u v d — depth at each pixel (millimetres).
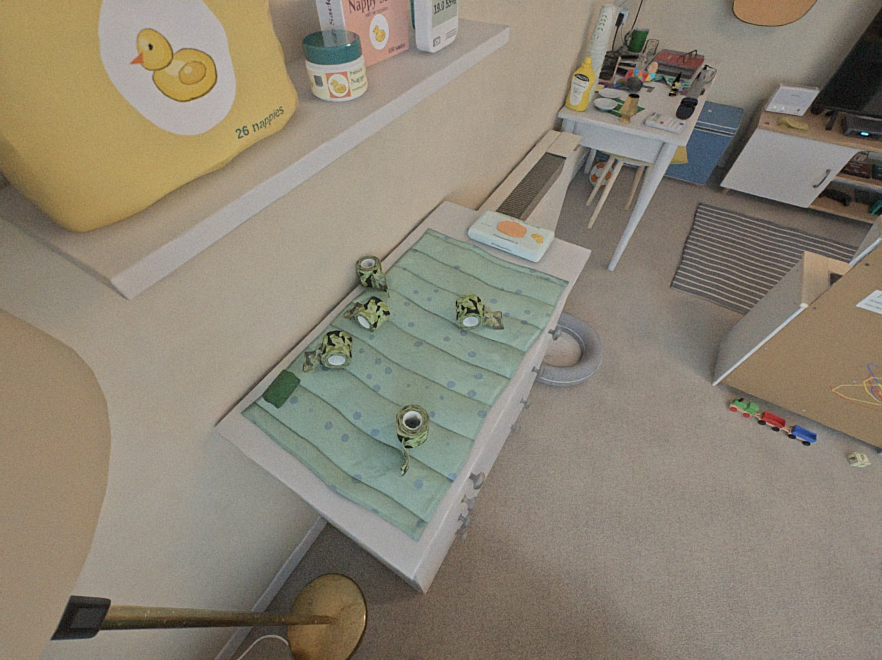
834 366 1324
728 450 1486
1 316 215
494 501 1387
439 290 853
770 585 1219
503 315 805
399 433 605
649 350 1778
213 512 787
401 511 573
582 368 1581
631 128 1559
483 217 969
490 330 781
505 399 688
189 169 320
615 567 1256
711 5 2231
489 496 1398
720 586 1220
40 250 379
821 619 1165
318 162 378
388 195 852
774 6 2010
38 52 222
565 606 1195
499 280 868
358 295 846
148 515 641
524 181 1416
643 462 1464
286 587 1238
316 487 600
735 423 1553
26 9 214
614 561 1267
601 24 1496
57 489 181
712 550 1281
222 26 299
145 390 540
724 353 1685
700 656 1117
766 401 1610
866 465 1419
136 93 271
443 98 879
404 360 740
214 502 776
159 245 284
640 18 2413
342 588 1217
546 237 917
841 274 1316
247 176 341
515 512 1363
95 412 224
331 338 703
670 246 2220
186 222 301
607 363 1739
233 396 696
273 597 1215
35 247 374
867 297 1133
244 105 340
